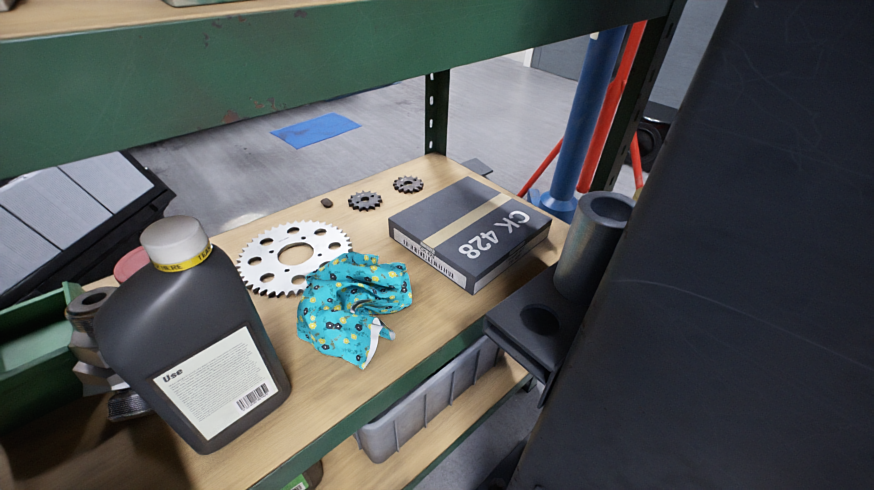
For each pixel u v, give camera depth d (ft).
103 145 0.518
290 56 0.616
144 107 0.526
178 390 1.017
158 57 0.508
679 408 0.792
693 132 0.559
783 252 0.539
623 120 1.774
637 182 4.413
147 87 0.517
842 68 0.424
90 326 1.137
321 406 1.400
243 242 2.071
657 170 0.627
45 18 0.481
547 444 1.261
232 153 6.206
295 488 2.103
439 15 0.759
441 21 0.769
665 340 0.747
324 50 0.646
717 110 0.526
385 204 2.370
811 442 0.621
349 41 0.667
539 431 1.267
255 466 1.245
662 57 1.532
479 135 6.928
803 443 0.631
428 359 1.573
